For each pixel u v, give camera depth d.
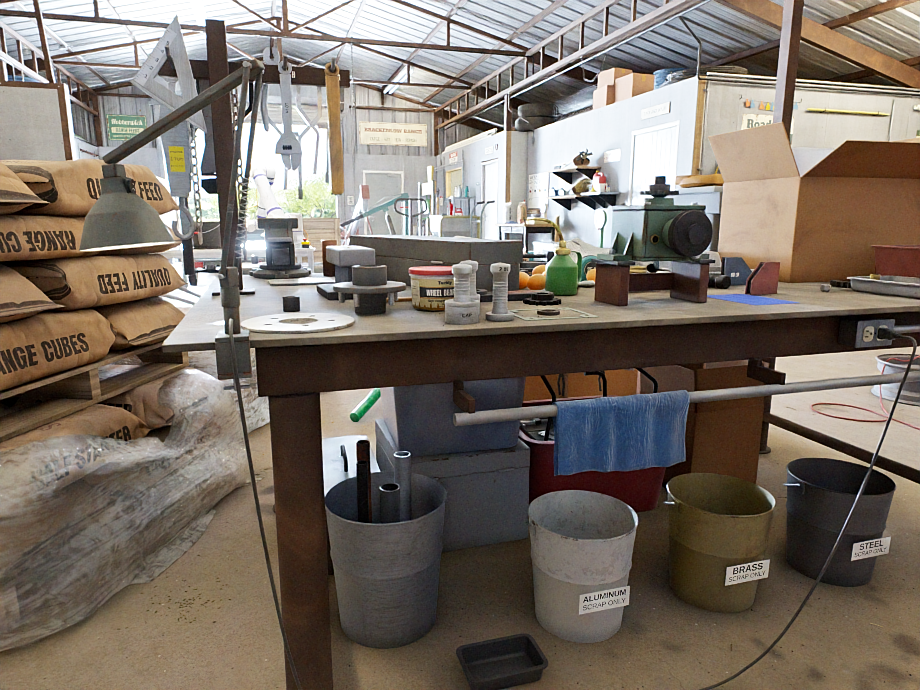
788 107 4.967
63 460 1.636
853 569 1.688
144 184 2.097
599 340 1.224
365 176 14.554
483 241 1.486
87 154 12.103
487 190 11.884
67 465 1.649
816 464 1.879
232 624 1.545
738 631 1.520
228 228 0.917
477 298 1.204
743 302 1.389
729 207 2.058
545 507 1.631
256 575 1.757
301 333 1.016
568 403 1.122
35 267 1.775
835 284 1.718
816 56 7.835
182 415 2.152
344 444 2.127
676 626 1.538
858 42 7.062
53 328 1.736
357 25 10.721
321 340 0.992
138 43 10.428
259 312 1.244
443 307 1.256
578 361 1.219
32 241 1.654
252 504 2.194
